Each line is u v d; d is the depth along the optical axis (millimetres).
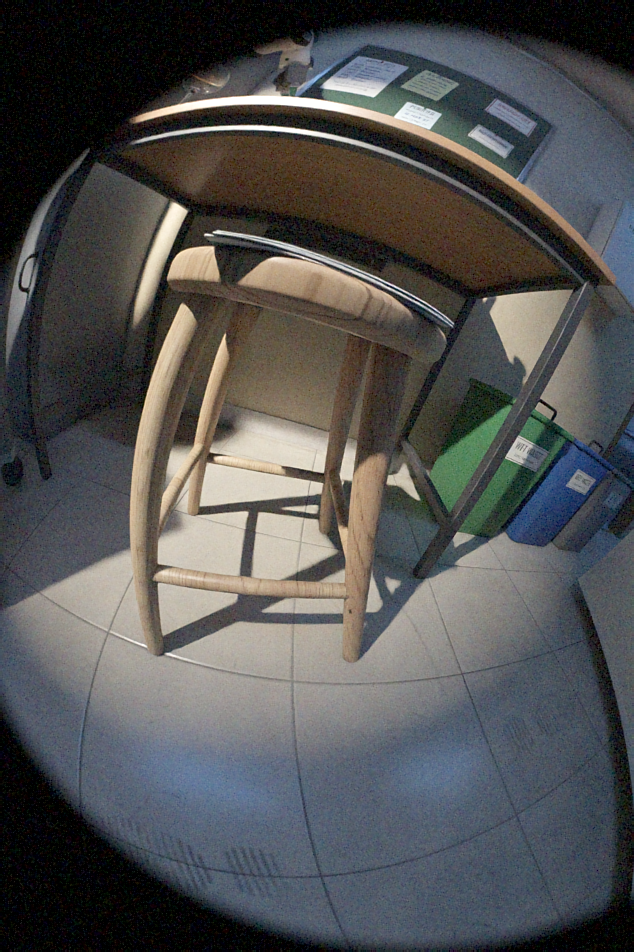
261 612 355
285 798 135
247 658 280
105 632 159
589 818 137
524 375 935
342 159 184
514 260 390
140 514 144
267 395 762
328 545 559
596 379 1010
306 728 235
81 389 260
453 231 369
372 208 351
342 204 348
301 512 606
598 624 586
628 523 1881
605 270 263
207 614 298
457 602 577
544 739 311
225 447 665
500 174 166
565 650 550
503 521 871
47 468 190
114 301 308
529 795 203
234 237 71
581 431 1163
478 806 185
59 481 222
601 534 1734
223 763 138
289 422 829
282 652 317
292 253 92
